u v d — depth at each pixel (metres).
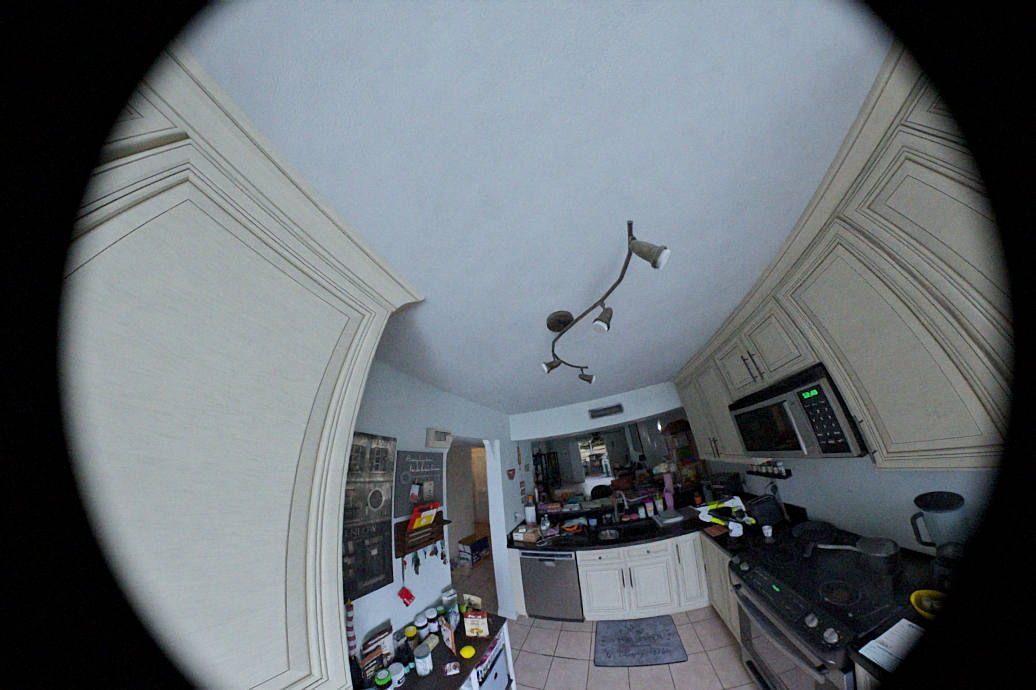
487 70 0.148
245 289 0.139
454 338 0.839
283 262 0.205
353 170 0.230
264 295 0.172
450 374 1.177
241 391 0.126
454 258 0.493
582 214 0.420
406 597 0.467
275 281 0.191
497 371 1.205
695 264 0.563
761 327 0.694
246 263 0.136
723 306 0.803
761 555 0.438
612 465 7.884
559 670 0.466
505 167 0.309
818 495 0.406
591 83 0.172
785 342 0.553
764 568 0.358
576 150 0.285
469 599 0.620
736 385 0.968
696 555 0.910
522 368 1.203
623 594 0.936
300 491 0.168
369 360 0.392
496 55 0.129
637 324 0.895
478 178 0.321
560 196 0.377
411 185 0.300
